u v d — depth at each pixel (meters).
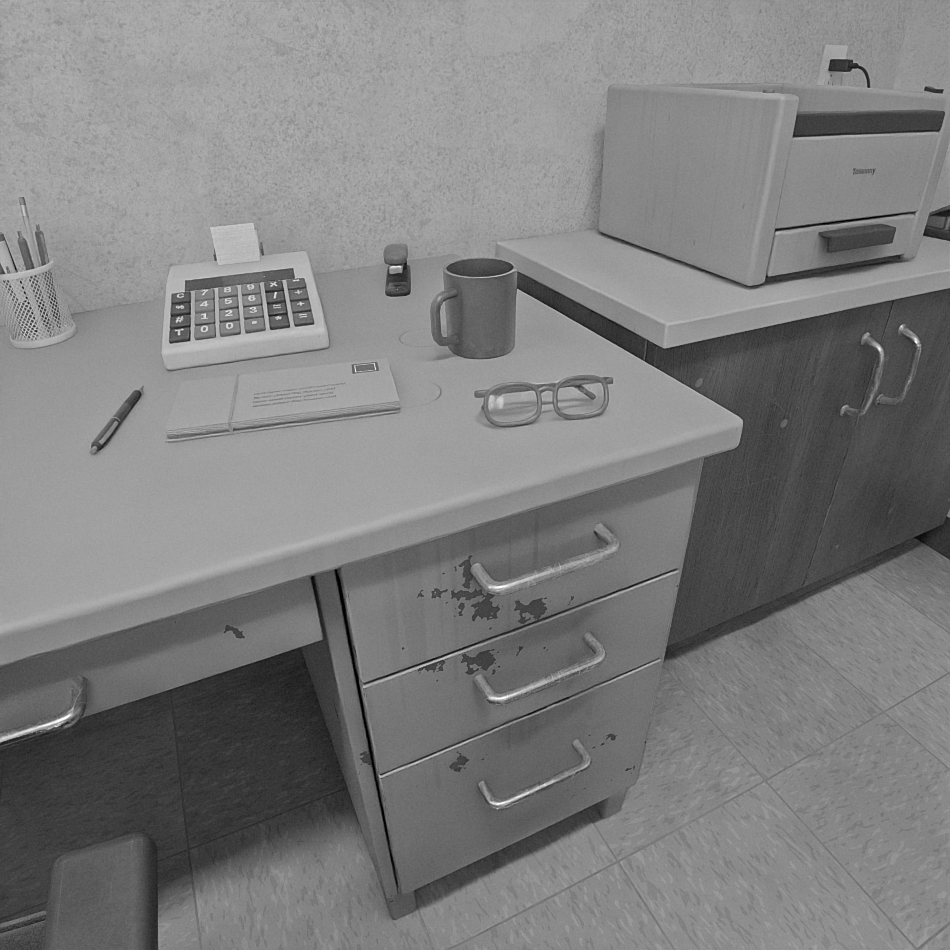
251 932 0.916
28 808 1.074
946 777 1.083
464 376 0.716
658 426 0.614
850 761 1.120
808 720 1.195
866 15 1.276
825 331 0.981
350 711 0.632
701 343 0.881
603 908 0.937
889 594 1.465
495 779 0.777
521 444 0.591
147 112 0.870
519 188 1.155
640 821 1.047
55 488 0.548
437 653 0.621
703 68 1.187
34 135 0.828
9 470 0.574
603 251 1.108
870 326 1.023
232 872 0.989
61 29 0.785
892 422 1.190
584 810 1.066
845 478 1.213
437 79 1.008
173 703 1.262
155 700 1.268
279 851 1.017
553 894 0.956
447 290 0.712
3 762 1.148
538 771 0.811
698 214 0.960
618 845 1.015
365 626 0.564
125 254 0.945
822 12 1.231
